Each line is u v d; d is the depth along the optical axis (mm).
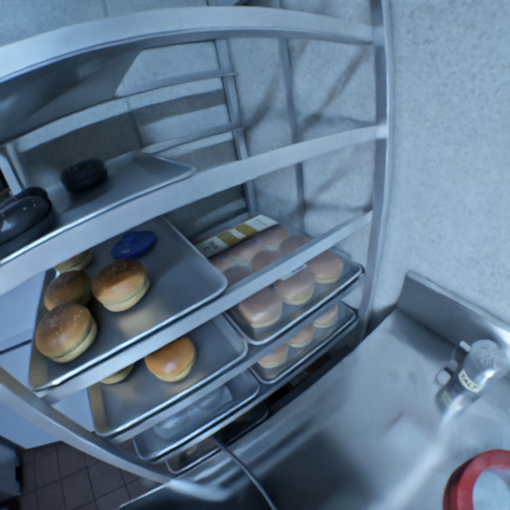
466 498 196
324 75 429
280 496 283
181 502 286
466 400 324
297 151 306
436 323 443
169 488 305
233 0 445
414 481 255
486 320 340
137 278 374
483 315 347
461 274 381
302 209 690
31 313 802
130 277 368
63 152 552
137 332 337
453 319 404
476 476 212
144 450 461
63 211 342
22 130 365
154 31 162
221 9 179
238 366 430
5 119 227
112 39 148
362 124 423
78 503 821
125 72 275
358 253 598
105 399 418
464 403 322
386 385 394
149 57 561
